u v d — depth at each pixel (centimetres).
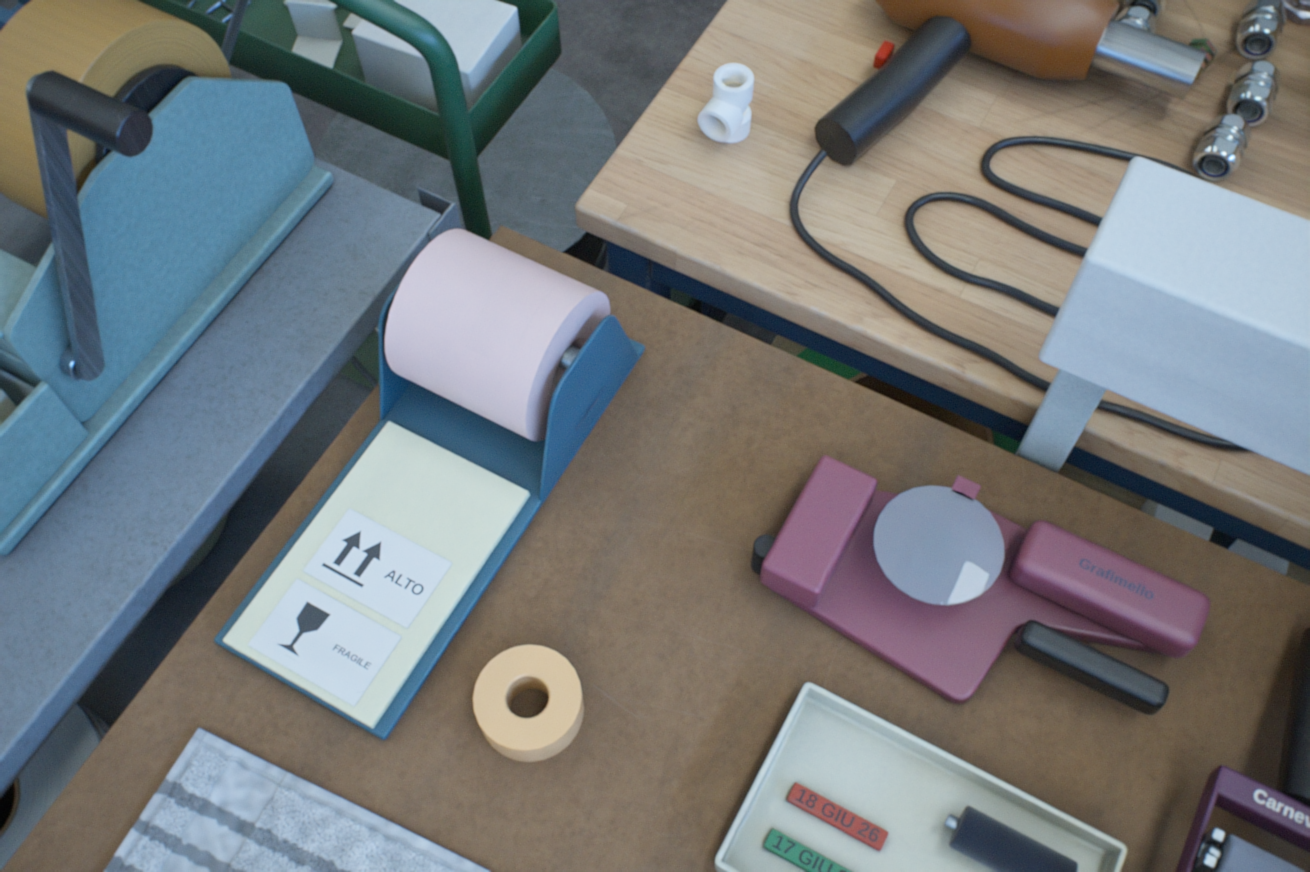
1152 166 66.9
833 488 78.7
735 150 97.9
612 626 78.7
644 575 80.4
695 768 74.3
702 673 77.2
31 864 71.9
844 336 91.1
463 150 106.0
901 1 99.2
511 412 76.5
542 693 76.6
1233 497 83.4
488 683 74.3
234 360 88.7
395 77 113.6
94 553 81.4
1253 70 97.7
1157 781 73.7
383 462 82.8
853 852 71.6
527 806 73.3
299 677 75.6
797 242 93.4
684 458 84.5
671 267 95.3
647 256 95.8
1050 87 100.9
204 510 83.2
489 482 82.0
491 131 113.2
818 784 73.5
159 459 84.8
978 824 69.7
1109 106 99.9
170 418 86.4
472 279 76.4
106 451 85.1
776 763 74.1
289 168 92.5
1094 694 76.3
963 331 89.4
